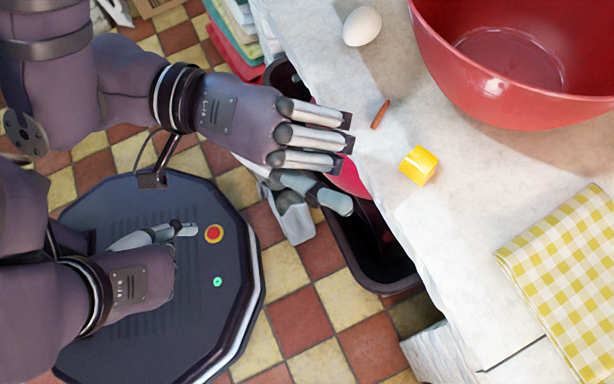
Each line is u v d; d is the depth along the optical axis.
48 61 0.263
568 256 0.378
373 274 0.965
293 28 0.558
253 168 0.340
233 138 0.323
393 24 0.540
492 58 0.490
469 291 0.383
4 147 1.536
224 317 0.906
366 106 0.488
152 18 1.742
